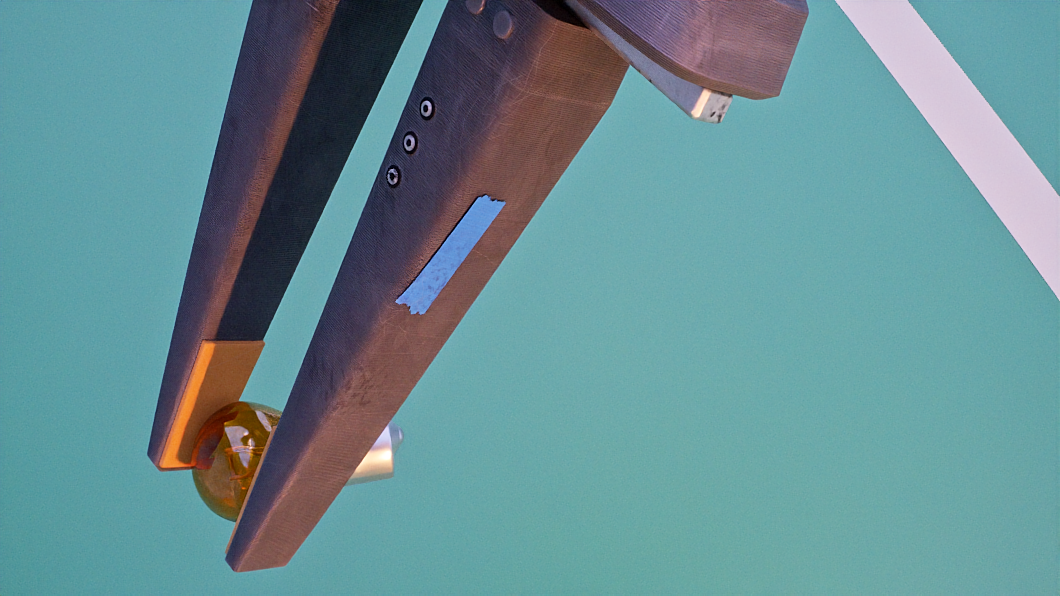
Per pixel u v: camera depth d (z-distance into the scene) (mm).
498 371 508
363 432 342
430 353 338
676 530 480
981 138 536
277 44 335
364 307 322
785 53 295
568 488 488
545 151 316
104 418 510
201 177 551
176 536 490
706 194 533
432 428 501
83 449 506
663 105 551
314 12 329
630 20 276
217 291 350
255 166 340
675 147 542
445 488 491
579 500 486
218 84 569
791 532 476
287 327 521
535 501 487
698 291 516
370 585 478
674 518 481
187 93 568
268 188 344
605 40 300
